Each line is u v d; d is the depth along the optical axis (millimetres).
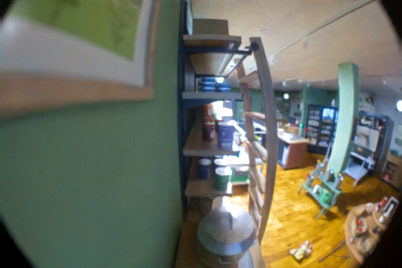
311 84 3446
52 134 55
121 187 148
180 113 573
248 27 1105
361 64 637
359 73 909
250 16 889
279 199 1873
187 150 564
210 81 632
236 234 287
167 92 387
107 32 97
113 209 118
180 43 500
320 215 1005
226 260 249
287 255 674
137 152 207
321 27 586
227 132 555
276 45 1396
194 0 740
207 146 609
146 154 244
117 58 127
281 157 3300
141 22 164
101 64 102
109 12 87
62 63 53
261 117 645
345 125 1116
